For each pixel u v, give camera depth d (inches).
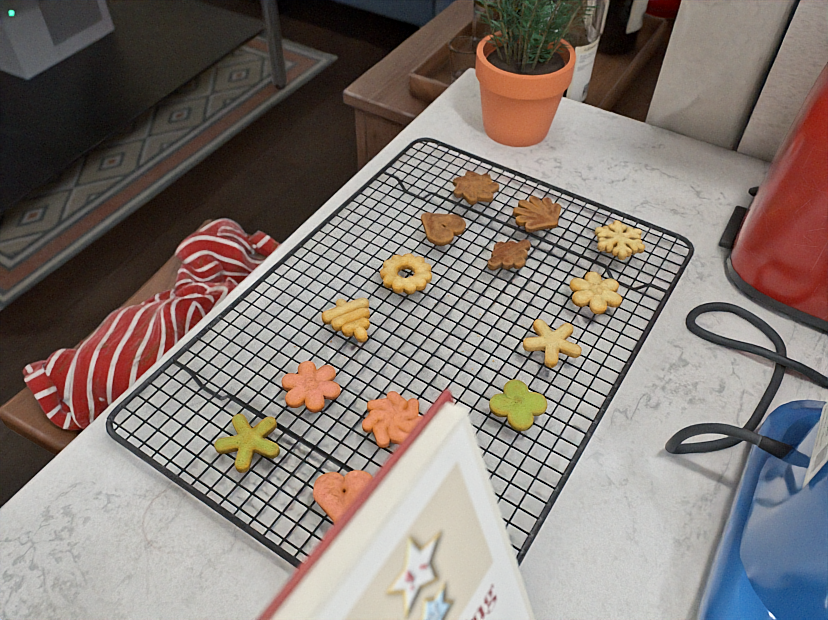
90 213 80.72
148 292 39.00
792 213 21.44
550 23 26.65
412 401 20.16
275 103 96.30
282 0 116.74
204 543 18.36
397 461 9.44
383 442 19.31
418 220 26.82
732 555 16.80
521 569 18.00
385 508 8.90
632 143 30.26
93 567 17.91
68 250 76.65
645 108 40.12
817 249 21.48
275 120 93.79
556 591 17.64
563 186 28.28
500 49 29.25
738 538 17.07
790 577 15.27
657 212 27.28
